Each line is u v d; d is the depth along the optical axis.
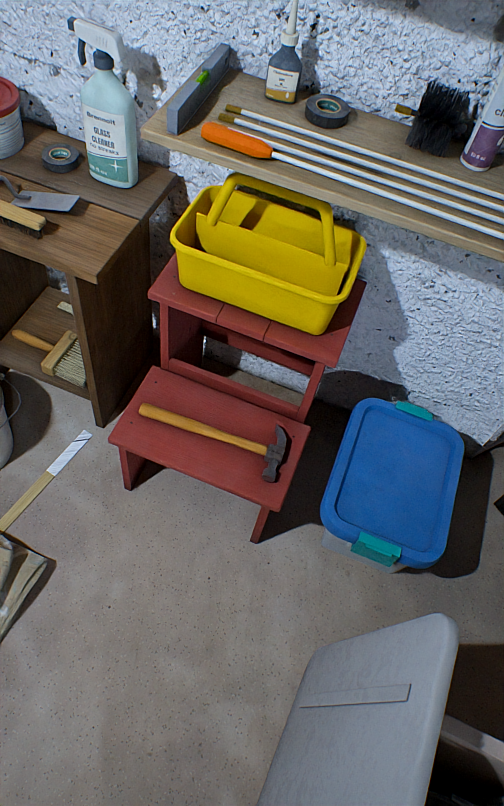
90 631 1.237
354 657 1.024
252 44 0.957
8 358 1.463
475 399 1.402
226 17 0.941
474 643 1.311
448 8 0.818
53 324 1.539
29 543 1.328
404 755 0.722
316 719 1.037
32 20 1.074
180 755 1.129
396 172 0.860
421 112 0.884
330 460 1.538
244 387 1.296
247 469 1.216
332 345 1.103
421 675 0.783
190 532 1.385
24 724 1.129
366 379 1.502
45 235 1.042
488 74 0.862
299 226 1.137
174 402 1.289
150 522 1.388
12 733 1.119
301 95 0.969
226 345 1.613
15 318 1.519
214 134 0.842
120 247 1.054
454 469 1.307
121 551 1.341
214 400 1.304
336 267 1.062
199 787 1.103
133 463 1.348
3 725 1.125
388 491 1.271
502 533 1.473
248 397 1.304
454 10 0.817
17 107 1.101
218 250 1.139
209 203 1.157
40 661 1.194
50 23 1.068
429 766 0.693
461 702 1.238
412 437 1.358
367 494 1.261
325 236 1.008
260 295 1.065
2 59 1.162
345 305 1.166
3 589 1.225
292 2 0.887
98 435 1.504
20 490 1.397
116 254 1.049
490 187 0.881
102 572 1.310
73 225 1.065
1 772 1.083
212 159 0.861
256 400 1.301
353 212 1.127
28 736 1.119
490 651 1.305
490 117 0.837
